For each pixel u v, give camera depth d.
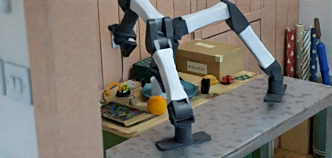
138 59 3.655
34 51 1.729
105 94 3.328
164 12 3.731
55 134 1.761
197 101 3.325
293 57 4.527
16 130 1.885
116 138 3.102
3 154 1.951
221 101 3.228
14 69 1.807
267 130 2.931
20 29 1.768
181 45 3.708
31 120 1.832
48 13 1.665
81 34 1.744
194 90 3.413
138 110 3.199
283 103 3.181
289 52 4.511
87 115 1.805
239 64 3.664
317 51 4.282
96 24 3.412
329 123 3.369
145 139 2.884
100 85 3.501
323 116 4.429
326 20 4.517
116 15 3.494
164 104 3.158
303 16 4.615
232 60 3.611
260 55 3.187
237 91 3.334
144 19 2.929
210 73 3.585
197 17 3.053
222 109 3.142
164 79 2.851
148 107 3.166
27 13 1.710
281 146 4.706
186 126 2.804
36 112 1.785
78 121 1.788
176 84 2.829
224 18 3.086
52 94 1.730
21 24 1.760
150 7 2.934
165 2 3.722
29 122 1.839
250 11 4.252
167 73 2.836
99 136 1.848
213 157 2.715
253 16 4.256
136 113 3.139
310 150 4.644
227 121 3.021
